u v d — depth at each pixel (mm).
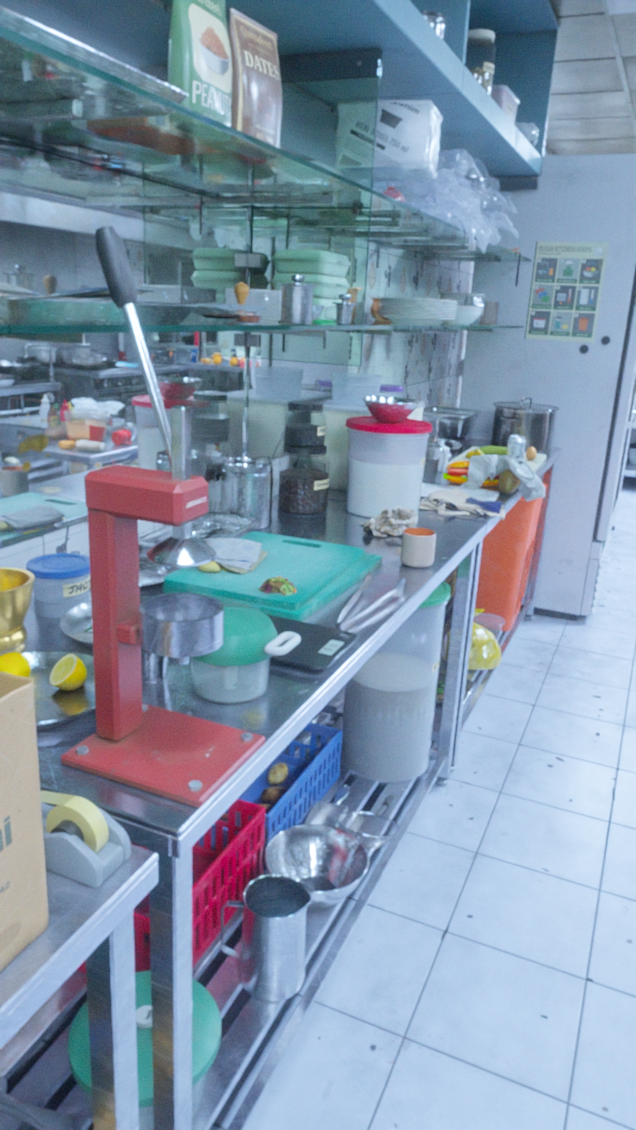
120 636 998
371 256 3011
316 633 1431
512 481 2686
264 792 2140
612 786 2609
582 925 2003
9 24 858
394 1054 1629
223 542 1795
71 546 1707
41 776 997
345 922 1810
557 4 3126
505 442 3583
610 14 3184
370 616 1572
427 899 2065
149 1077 1237
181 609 1034
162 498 911
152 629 947
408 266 3422
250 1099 1396
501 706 3107
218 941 1711
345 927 1795
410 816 2202
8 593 1301
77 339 1128
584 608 3963
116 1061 904
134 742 1057
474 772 2648
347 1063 1605
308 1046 1637
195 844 1956
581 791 2573
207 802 963
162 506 914
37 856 723
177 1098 1069
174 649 946
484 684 3013
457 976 1829
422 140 2062
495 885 2128
